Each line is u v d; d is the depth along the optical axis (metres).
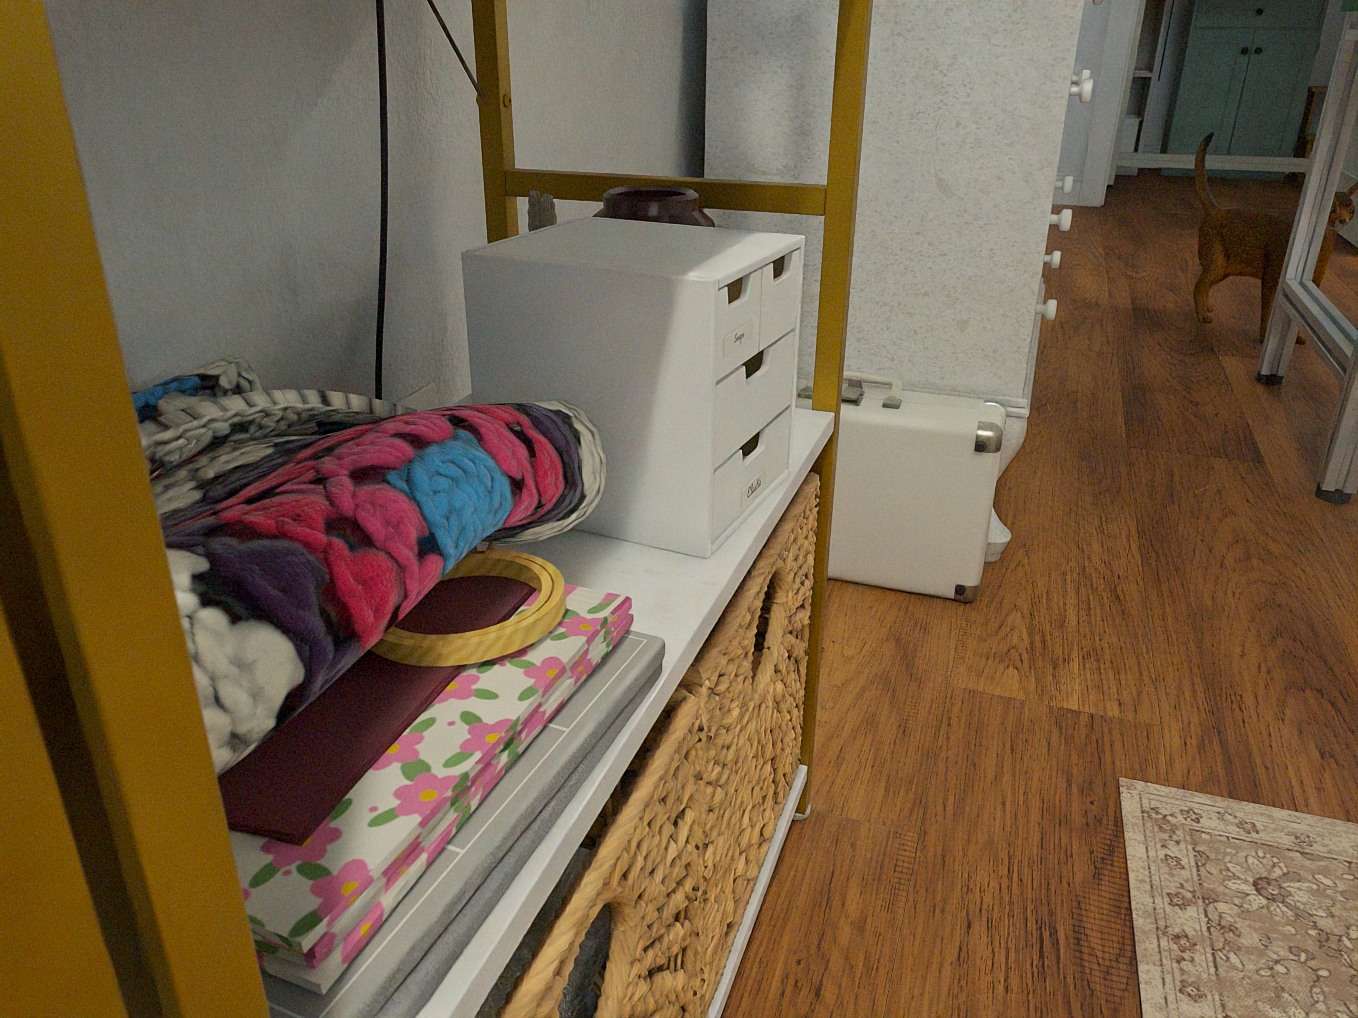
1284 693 1.176
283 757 0.350
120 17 0.554
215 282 0.645
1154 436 1.924
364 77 0.752
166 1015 0.201
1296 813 0.988
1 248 0.141
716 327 0.530
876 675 1.204
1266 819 0.980
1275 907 0.881
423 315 0.871
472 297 0.584
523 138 0.988
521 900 0.354
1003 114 1.237
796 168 1.343
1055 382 2.217
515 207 0.850
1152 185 5.101
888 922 0.870
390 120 0.789
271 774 0.341
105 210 0.563
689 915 0.605
